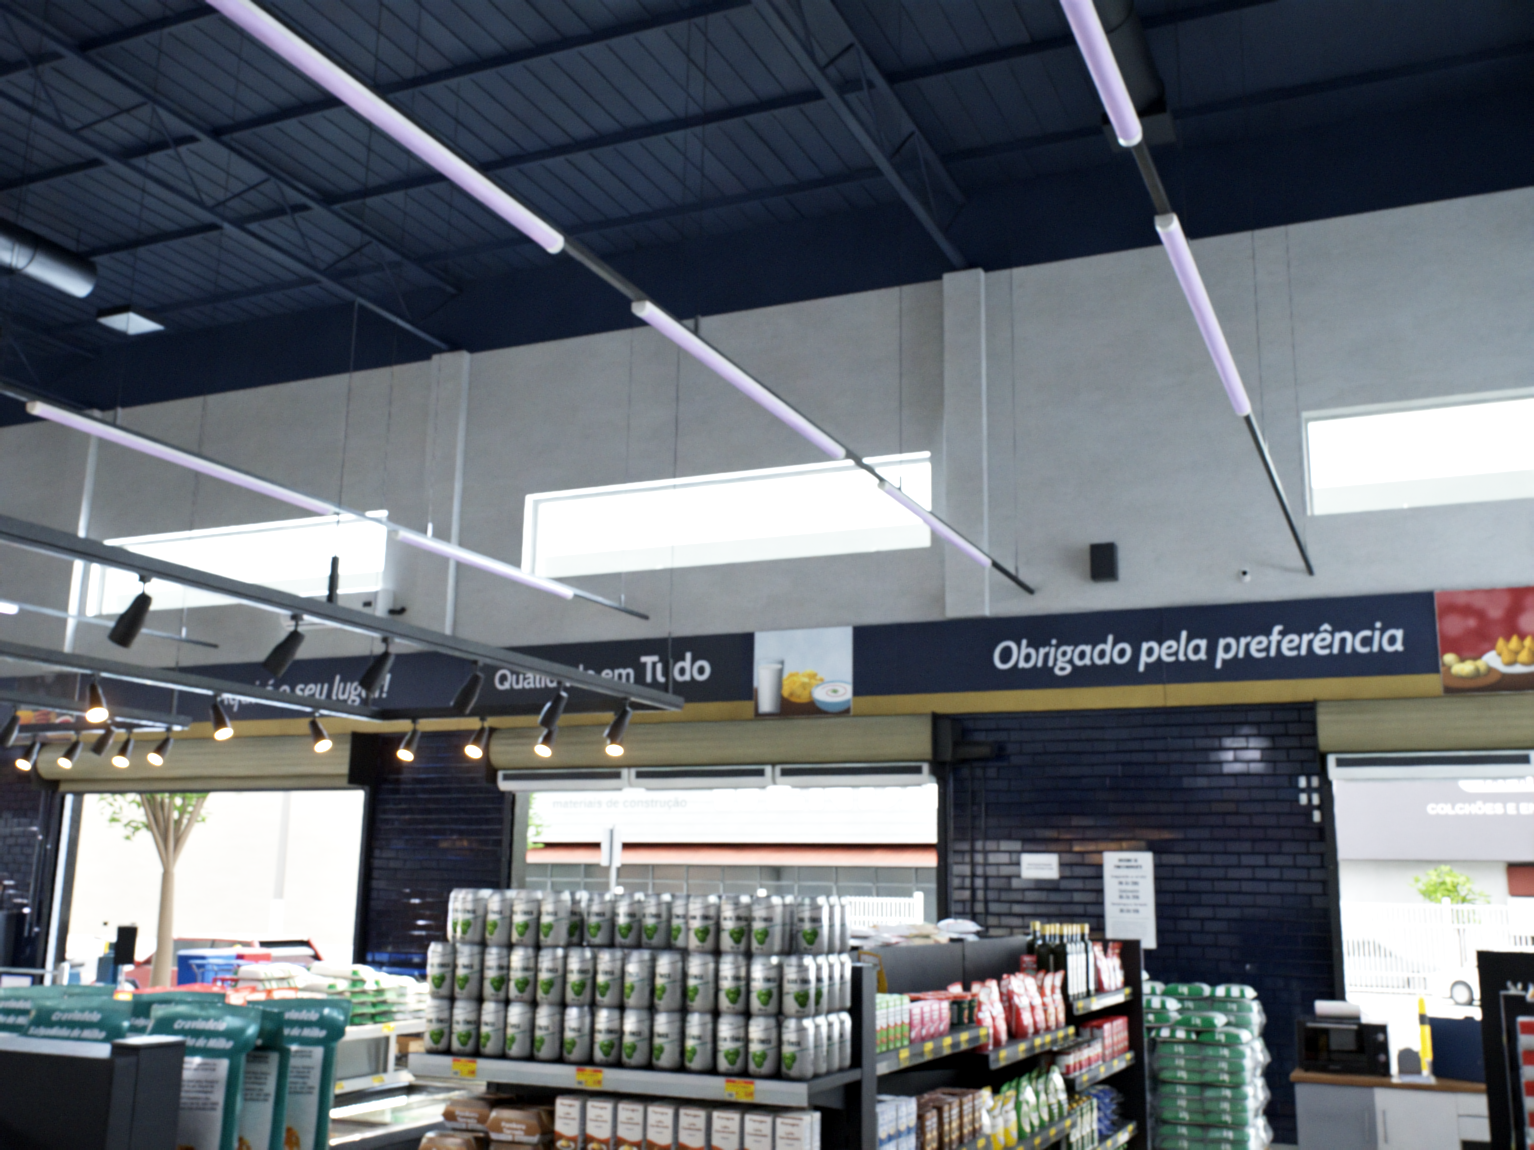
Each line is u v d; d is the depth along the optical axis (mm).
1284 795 11276
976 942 5645
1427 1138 7054
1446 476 12998
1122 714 11908
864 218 13815
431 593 14869
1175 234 5512
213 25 11081
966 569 12577
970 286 13093
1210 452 12041
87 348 17597
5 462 18108
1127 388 12437
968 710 12389
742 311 14163
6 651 6458
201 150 12983
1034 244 13051
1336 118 12114
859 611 13036
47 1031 1731
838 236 13892
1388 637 11155
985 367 12994
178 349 17253
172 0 10775
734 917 3101
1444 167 11729
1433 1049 7410
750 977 3073
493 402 15183
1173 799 11608
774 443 13729
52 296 16306
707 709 13400
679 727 13152
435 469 15167
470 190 5243
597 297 14906
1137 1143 6142
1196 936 11334
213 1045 1628
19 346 17862
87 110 12318
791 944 3130
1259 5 10432
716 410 14060
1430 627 11049
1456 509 11186
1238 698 11511
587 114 12262
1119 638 11992
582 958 3227
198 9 10843
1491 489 12826
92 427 8147
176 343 17287
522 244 14544
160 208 14120
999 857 12081
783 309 13979
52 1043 1548
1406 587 11221
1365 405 11614
